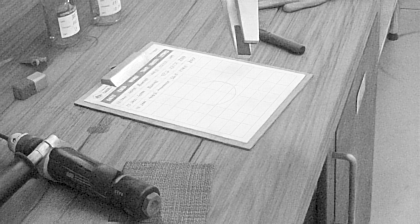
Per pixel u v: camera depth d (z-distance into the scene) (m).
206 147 1.117
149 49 1.378
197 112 1.188
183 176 1.061
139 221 0.989
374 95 1.872
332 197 1.402
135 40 1.424
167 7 1.535
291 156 1.082
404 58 3.048
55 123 1.206
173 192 1.033
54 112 1.234
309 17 1.445
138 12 1.527
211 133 1.137
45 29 1.497
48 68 1.361
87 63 1.364
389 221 2.254
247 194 1.019
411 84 2.880
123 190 0.973
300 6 1.469
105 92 1.263
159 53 1.362
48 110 1.240
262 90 1.227
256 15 0.700
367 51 1.619
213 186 1.039
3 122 1.221
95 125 1.192
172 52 1.361
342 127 1.400
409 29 3.250
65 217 1.010
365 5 1.468
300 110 1.179
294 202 0.997
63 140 1.164
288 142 1.111
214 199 1.016
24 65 1.378
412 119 2.686
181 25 1.462
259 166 1.068
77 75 1.330
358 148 1.664
